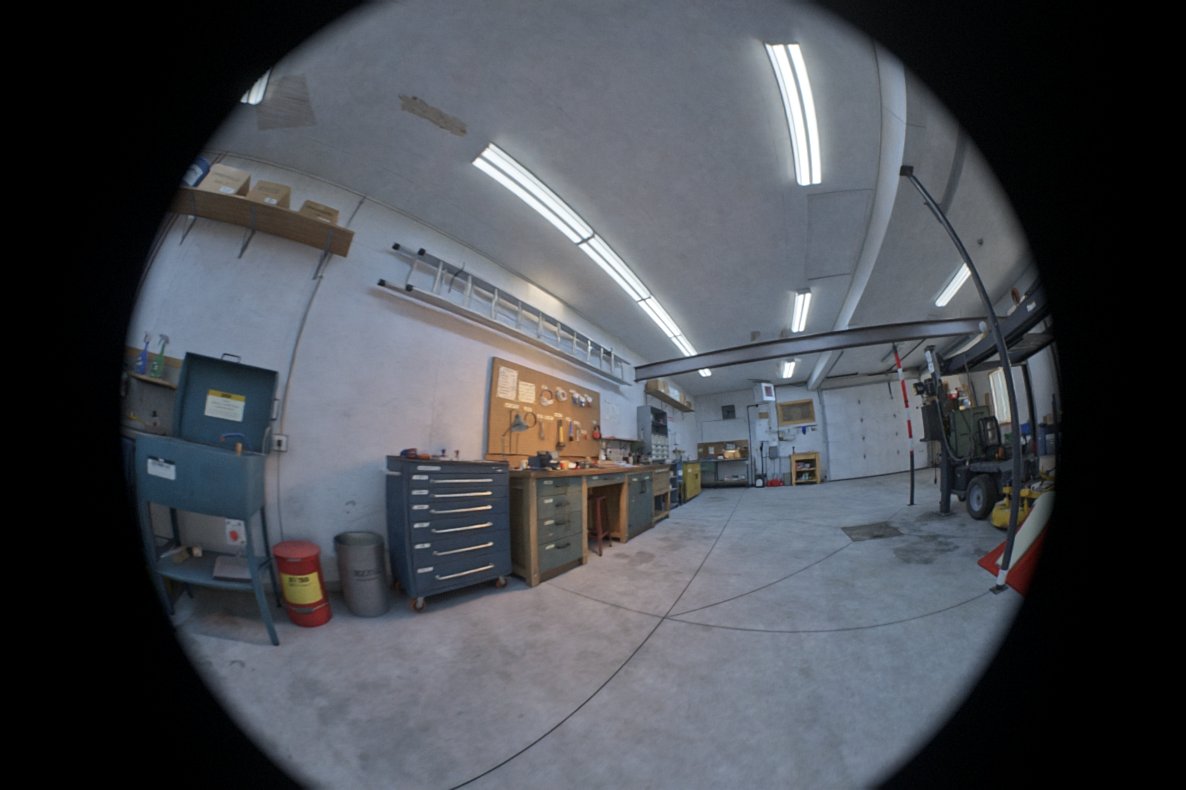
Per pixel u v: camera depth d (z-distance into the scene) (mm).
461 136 1080
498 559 1649
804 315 3127
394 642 814
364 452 1425
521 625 1226
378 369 1552
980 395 2224
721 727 441
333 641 613
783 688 524
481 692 656
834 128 635
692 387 7641
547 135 1197
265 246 693
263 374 839
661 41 468
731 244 2191
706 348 4853
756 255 2275
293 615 567
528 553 1792
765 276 2588
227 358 600
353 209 1228
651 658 931
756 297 3045
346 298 1321
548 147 1299
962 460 981
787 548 2038
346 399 1347
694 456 8069
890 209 861
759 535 2619
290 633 474
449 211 1759
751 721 423
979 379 2212
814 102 525
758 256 2283
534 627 1218
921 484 2589
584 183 1646
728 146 1155
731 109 850
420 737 337
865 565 1192
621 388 4468
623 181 1619
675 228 2094
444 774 219
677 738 438
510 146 1252
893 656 332
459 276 2078
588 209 1923
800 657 660
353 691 399
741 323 3790
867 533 1735
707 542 2672
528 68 669
